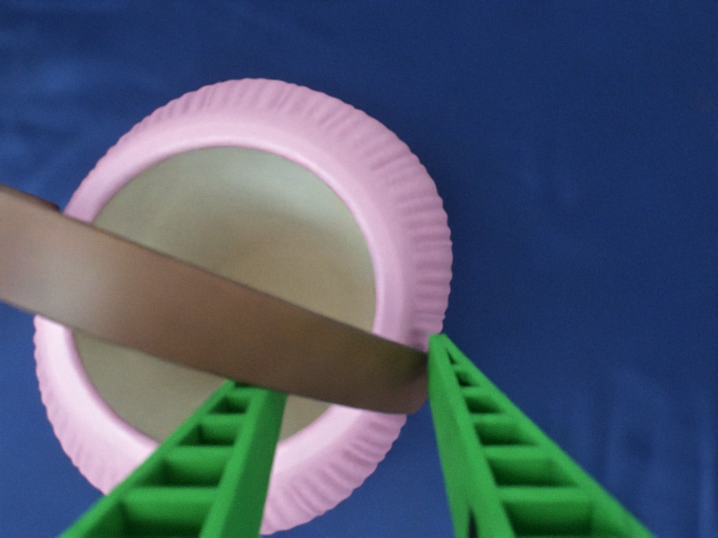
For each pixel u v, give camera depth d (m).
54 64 0.387
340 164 0.225
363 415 0.218
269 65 0.383
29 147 0.382
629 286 0.366
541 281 0.368
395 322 0.219
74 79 0.385
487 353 0.365
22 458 0.365
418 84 0.380
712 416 0.358
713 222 0.369
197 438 0.110
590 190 0.372
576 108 0.377
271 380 0.123
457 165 0.375
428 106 0.379
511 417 0.112
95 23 0.388
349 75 0.382
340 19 0.385
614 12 0.382
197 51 0.385
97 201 0.225
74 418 0.221
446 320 0.367
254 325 0.117
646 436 0.358
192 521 0.089
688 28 0.380
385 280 0.220
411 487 0.358
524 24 0.382
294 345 0.123
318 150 0.226
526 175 0.374
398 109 0.379
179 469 0.100
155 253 0.109
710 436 0.357
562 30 0.381
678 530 0.353
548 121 0.376
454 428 0.113
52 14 0.390
